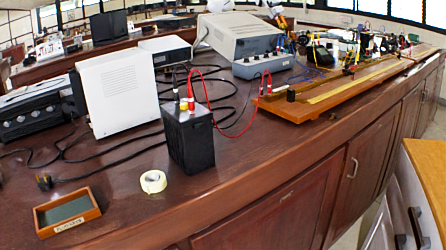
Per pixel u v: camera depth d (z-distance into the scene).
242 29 1.387
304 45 1.790
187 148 0.550
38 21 9.542
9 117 0.708
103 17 2.470
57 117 0.817
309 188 0.805
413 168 0.712
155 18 5.249
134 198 0.519
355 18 3.766
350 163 0.951
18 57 8.966
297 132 0.729
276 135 0.722
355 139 0.907
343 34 2.369
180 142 0.552
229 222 0.617
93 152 0.685
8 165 0.616
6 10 8.247
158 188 0.534
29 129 0.774
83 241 0.404
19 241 0.372
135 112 0.779
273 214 0.725
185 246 0.587
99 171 0.605
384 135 1.135
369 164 1.117
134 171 0.605
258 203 0.666
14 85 2.011
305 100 0.831
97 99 0.692
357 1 3.663
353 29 2.737
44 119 0.790
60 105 0.834
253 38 1.332
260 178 0.650
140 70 0.746
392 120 1.165
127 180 0.574
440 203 0.521
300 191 0.771
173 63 1.464
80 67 0.666
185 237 0.565
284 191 0.714
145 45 1.456
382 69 1.146
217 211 0.598
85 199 0.501
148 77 0.769
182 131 0.531
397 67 1.204
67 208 0.471
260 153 0.650
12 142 0.750
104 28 2.522
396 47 1.899
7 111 0.698
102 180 0.573
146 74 0.762
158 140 0.732
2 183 0.535
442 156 0.702
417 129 1.758
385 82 1.082
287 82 1.106
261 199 0.678
